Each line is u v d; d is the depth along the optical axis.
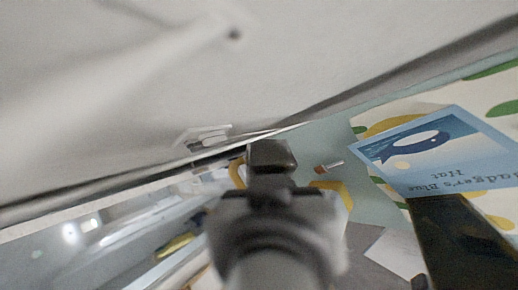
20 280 1.515
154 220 2.554
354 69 0.175
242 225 0.073
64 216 0.312
